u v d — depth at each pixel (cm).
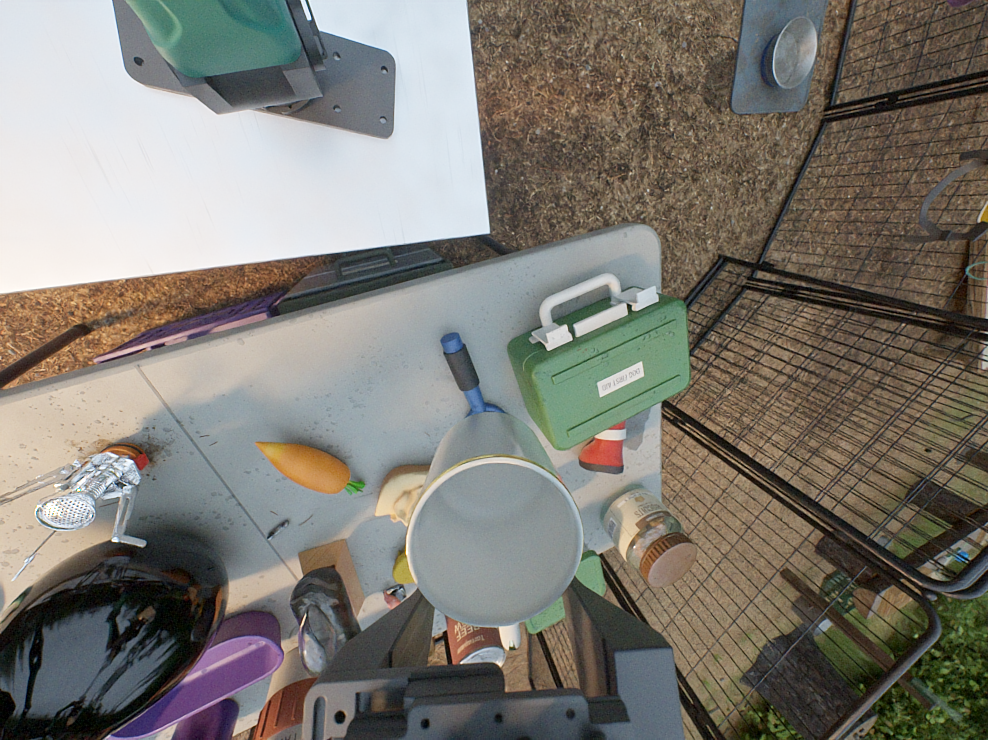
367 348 40.0
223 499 40.9
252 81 20.8
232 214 33.3
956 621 364.8
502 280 42.3
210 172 31.7
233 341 35.4
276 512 43.7
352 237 37.2
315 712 10.7
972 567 75.7
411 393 43.8
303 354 38.0
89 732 27.0
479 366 45.5
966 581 75.4
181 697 46.5
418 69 33.9
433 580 16.7
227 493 40.8
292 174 33.7
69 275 31.1
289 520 44.6
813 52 120.2
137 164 30.0
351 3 30.7
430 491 15.6
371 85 32.4
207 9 14.6
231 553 43.7
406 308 39.8
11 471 33.3
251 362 36.6
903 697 369.2
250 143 31.9
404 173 36.6
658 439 62.5
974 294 206.3
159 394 35.0
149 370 34.0
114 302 88.7
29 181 28.3
